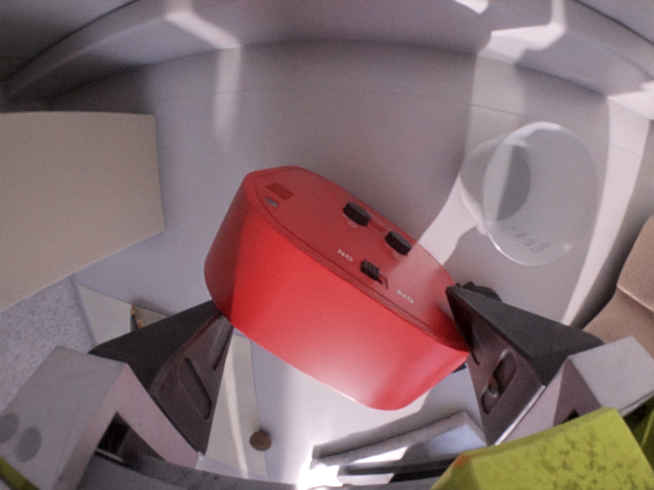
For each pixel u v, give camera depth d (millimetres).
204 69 163
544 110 129
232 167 182
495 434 53
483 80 134
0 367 157
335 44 144
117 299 254
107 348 55
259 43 150
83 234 130
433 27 108
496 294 162
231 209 86
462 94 140
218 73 162
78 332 283
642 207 125
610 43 63
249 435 283
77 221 125
